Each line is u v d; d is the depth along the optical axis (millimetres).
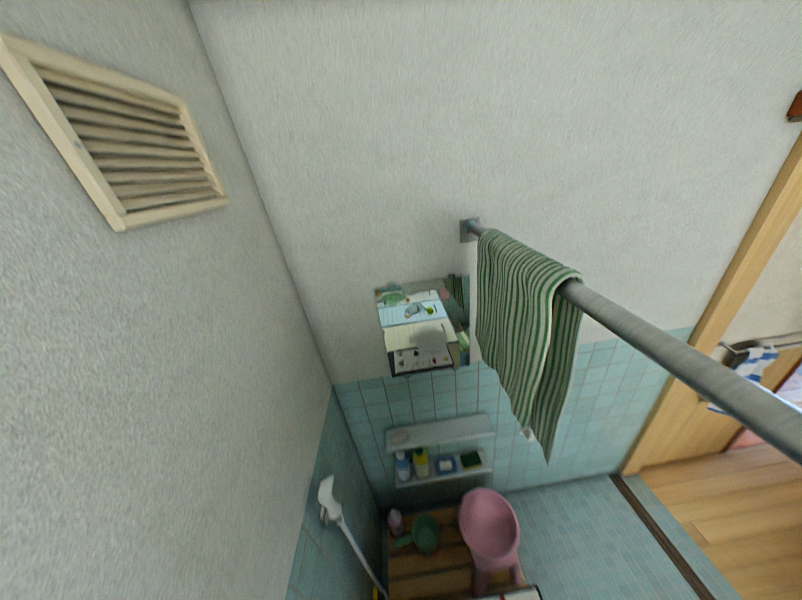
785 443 157
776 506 1391
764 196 811
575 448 1431
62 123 248
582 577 1246
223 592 366
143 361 305
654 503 1462
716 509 1409
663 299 973
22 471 201
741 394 178
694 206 802
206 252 435
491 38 559
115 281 288
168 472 315
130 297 302
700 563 1241
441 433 1120
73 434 234
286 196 665
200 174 435
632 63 607
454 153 658
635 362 1132
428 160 660
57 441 223
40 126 244
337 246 742
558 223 780
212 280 439
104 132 293
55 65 251
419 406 1118
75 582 221
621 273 894
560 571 1272
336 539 806
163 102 384
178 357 352
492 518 1266
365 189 677
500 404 1172
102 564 240
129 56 348
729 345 1145
